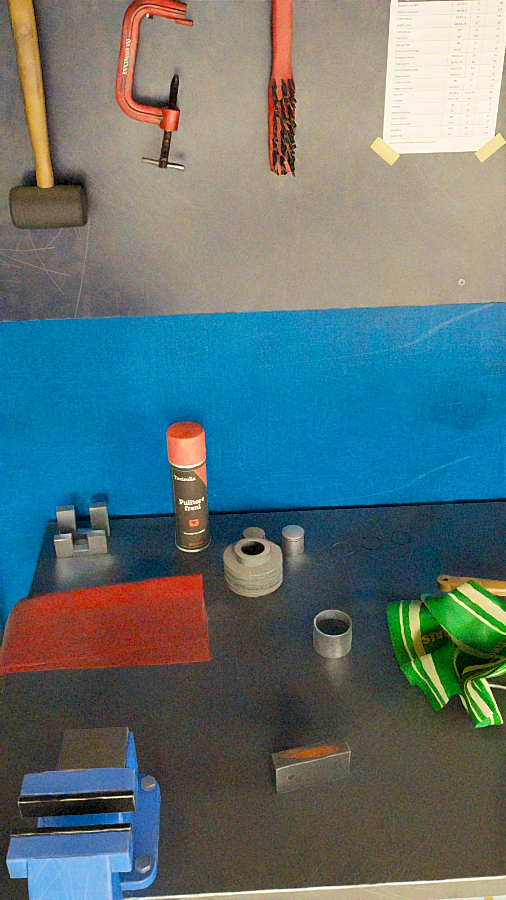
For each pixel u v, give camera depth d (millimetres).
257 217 1322
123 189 1290
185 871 997
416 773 1107
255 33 1187
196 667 1276
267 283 1379
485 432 1571
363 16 1182
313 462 1587
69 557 1510
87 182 1282
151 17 1144
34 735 1173
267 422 1537
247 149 1268
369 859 1005
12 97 1215
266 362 1474
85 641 1323
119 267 1353
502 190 1319
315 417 1537
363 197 1314
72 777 930
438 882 982
